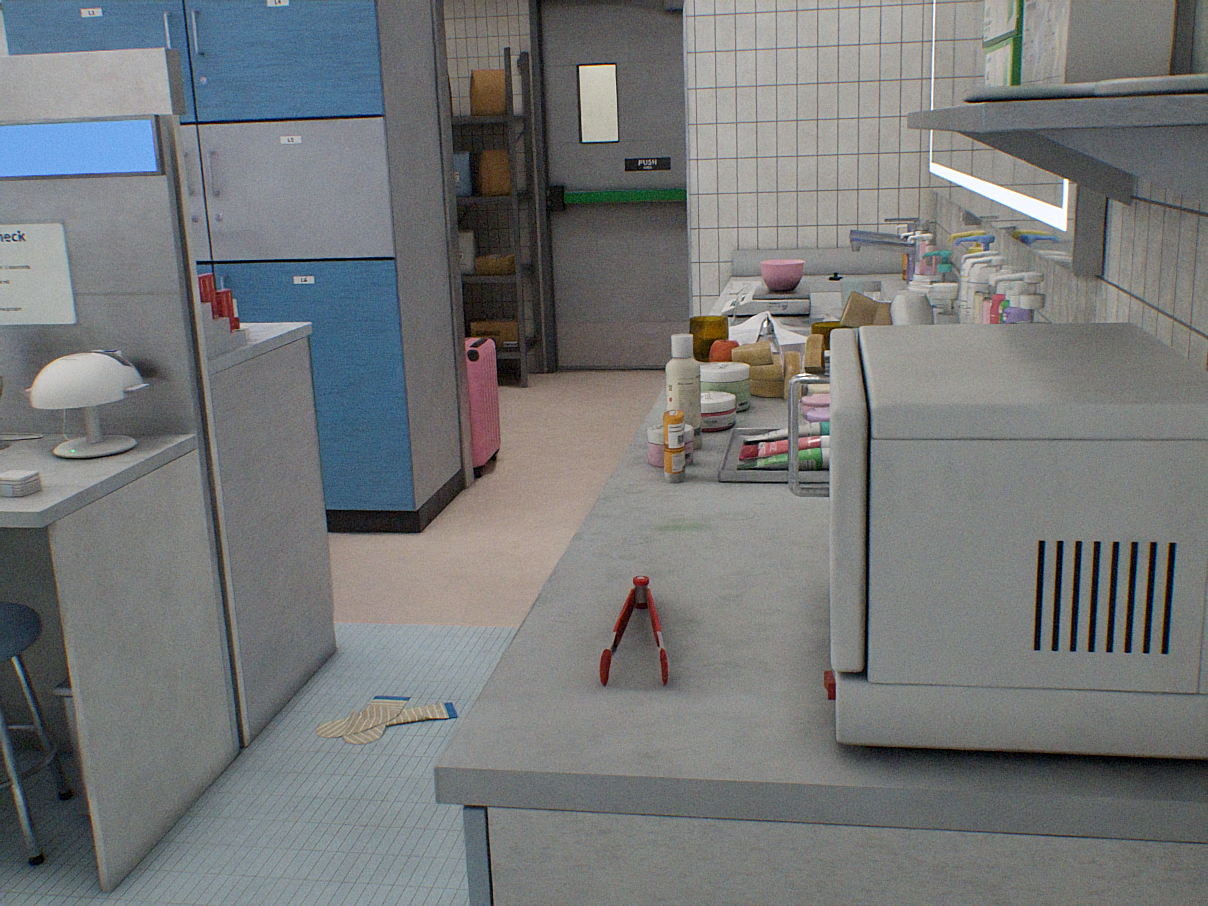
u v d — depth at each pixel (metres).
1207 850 0.866
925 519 0.881
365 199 4.219
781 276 3.128
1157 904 0.881
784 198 3.922
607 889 0.949
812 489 1.219
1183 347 1.208
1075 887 0.888
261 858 2.500
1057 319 1.859
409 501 4.456
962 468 0.868
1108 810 0.871
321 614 3.405
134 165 2.583
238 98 4.205
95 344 2.716
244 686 2.955
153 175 2.583
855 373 0.989
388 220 4.224
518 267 6.916
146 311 2.679
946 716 0.913
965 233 2.202
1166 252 1.269
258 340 3.056
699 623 1.202
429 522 4.634
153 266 2.652
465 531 4.529
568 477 5.189
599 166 7.215
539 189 7.241
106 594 2.386
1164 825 0.867
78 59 2.623
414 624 3.678
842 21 3.772
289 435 3.197
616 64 7.062
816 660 1.109
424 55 4.557
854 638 0.912
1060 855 0.884
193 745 2.718
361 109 4.148
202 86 4.215
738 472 1.671
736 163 3.920
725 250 3.990
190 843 2.564
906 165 3.841
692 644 1.154
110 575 2.399
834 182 3.887
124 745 2.449
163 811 2.595
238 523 2.920
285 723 3.080
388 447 4.420
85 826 2.644
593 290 7.393
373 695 3.217
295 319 4.361
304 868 2.460
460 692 3.215
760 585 1.296
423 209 4.552
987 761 0.924
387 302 4.293
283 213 4.276
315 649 3.366
